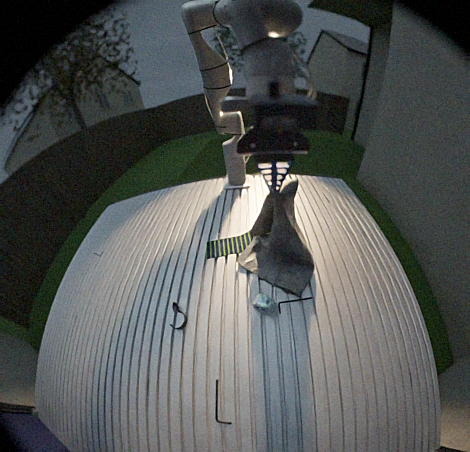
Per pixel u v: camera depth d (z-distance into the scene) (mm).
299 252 367
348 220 549
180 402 255
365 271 421
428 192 970
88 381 235
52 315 333
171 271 444
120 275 442
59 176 1293
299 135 192
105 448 129
